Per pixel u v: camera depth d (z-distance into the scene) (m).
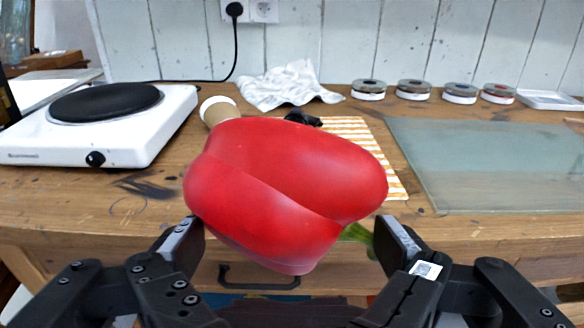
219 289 0.454
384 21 0.756
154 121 0.449
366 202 0.119
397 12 0.742
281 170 0.118
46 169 0.433
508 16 0.736
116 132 0.414
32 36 2.377
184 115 0.549
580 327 0.797
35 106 0.769
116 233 0.326
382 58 0.811
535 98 0.765
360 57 0.811
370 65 0.823
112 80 0.843
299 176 0.116
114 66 0.822
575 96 0.830
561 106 0.698
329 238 0.120
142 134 0.412
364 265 0.418
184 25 0.762
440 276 0.090
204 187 0.122
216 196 0.119
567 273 0.446
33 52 2.434
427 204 0.382
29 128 0.424
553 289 0.921
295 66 0.816
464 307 0.096
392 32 0.771
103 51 0.793
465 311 0.096
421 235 0.334
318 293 0.458
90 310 0.091
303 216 0.115
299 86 0.729
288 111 0.647
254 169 0.121
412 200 0.389
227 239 0.136
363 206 0.119
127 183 0.408
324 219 0.118
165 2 0.728
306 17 0.753
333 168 0.117
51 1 2.884
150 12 0.741
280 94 0.727
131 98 0.499
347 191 0.115
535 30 0.757
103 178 0.417
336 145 0.123
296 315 0.076
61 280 0.084
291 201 0.117
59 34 3.095
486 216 0.362
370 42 0.787
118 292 0.093
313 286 0.448
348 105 0.685
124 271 0.099
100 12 0.736
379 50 0.799
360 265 0.418
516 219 0.357
